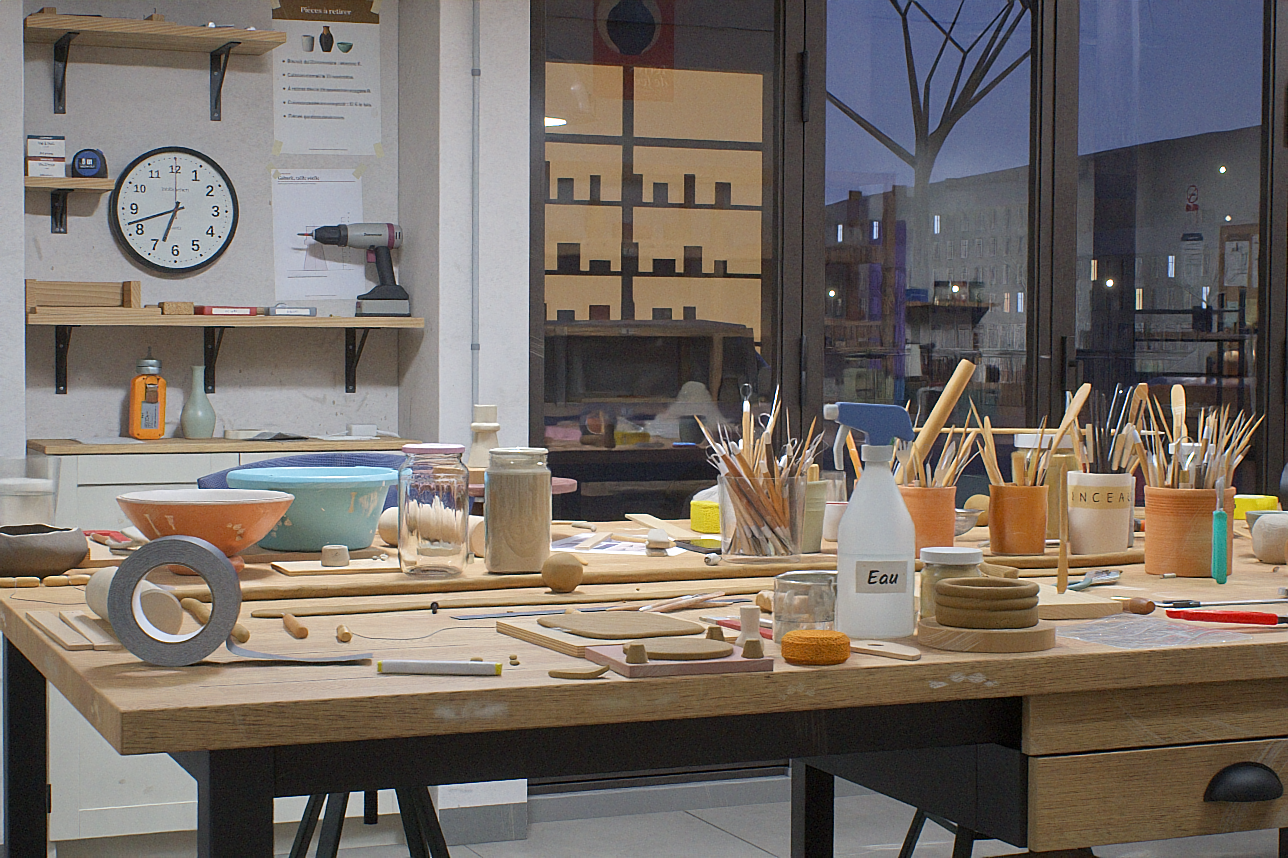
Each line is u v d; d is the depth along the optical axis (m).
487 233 4.844
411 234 4.993
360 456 3.898
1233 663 2.351
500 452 3.004
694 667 2.116
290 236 4.986
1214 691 2.358
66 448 4.506
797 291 5.342
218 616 2.150
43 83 4.764
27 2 4.744
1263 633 2.444
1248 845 4.916
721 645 2.178
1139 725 2.322
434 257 4.834
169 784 4.629
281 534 3.180
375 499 3.217
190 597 2.659
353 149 5.036
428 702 2.002
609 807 5.174
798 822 3.968
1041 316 5.614
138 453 4.852
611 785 5.200
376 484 3.181
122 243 4.812
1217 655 2.342
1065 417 3.389
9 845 3.405
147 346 4.873
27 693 3.406
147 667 2.144
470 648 2.289
